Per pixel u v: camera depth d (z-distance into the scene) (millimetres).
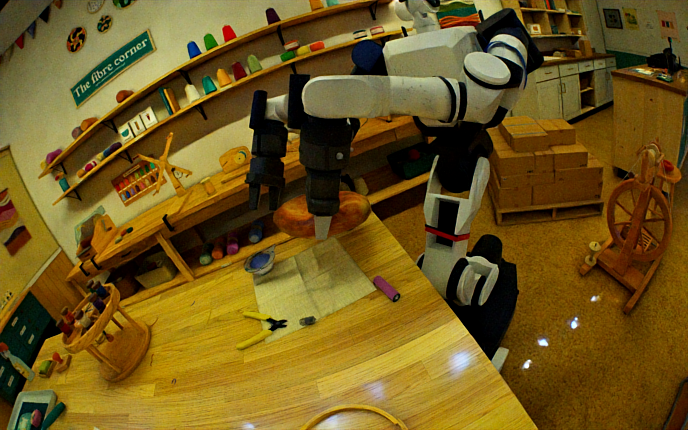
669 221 490
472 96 345
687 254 562
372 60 706
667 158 803
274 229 2210
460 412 262
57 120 1590
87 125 1573
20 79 1193
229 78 1842
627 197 1216
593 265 988
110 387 442
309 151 436
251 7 1709
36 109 1434
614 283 872
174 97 1838
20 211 1560
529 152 1383
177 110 1835
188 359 489
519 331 1015
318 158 436
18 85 1209
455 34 477
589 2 1974
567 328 878
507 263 1197
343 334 449
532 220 1540
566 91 2164
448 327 385
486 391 270
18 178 1579
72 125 1677
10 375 666
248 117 2137
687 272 506
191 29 1672
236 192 1773
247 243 2166
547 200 1447
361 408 312
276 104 615
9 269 1239
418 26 549
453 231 787
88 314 462
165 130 1998
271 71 1945
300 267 652
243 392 393
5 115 1255
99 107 1712
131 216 2233
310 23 1879
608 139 1882
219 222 2487
